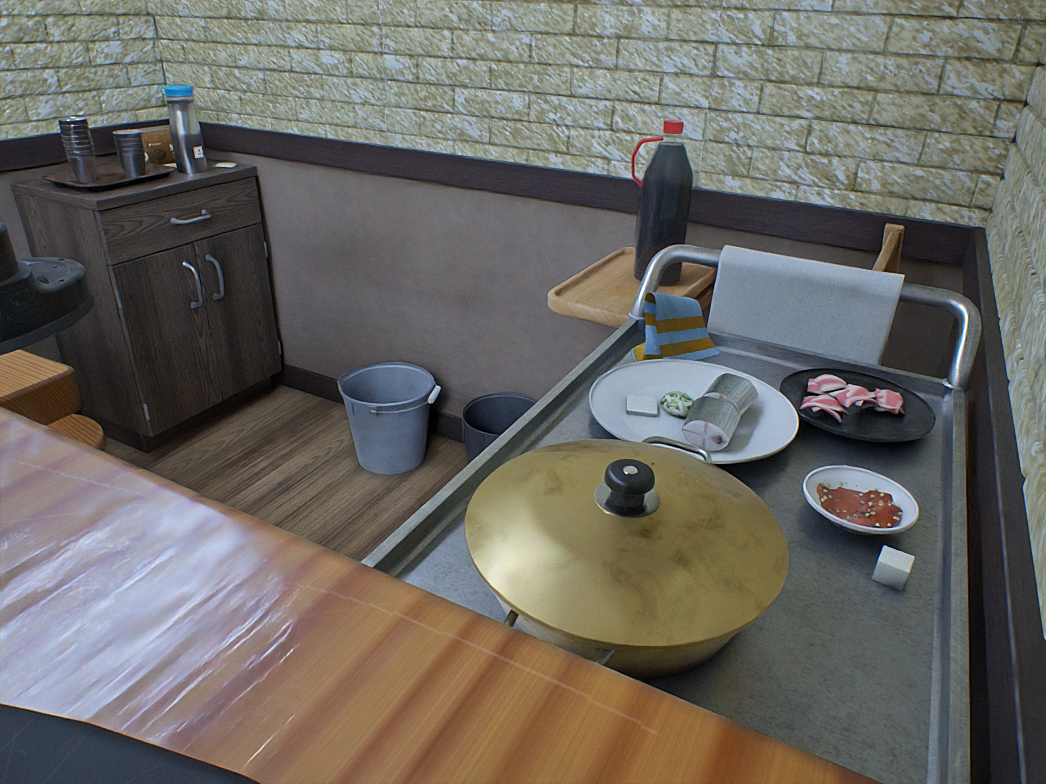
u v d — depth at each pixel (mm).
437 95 1917
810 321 996
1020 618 498
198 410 2321
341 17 1957
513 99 1823
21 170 2043
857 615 565
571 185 1822
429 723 70
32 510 96
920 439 807
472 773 65
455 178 1971
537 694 73
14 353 1214
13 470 104
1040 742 411
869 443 795
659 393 865
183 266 2138
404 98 1968
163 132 2239
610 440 654
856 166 1528
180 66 2304
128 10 2198
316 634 79
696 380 891
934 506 696
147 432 2193
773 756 68
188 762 58
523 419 774
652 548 497
